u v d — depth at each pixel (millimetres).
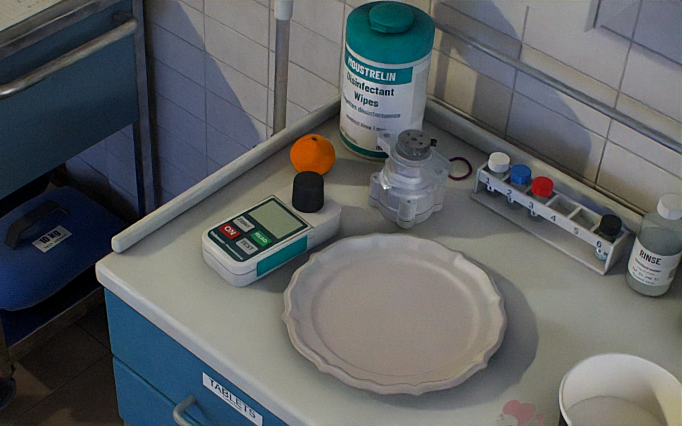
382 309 1432
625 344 1421
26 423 2392
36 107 2018
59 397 2447
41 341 2346
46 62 1983
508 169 1588
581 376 1312
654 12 1427
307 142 1588
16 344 2286
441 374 1354
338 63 1865
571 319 1447
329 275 1463
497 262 1514
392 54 1519
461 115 1741
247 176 1608
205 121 2194
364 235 1536
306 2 1844
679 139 1497
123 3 2058
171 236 1513
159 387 1528
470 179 1632
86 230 2430
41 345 2549
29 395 2446
